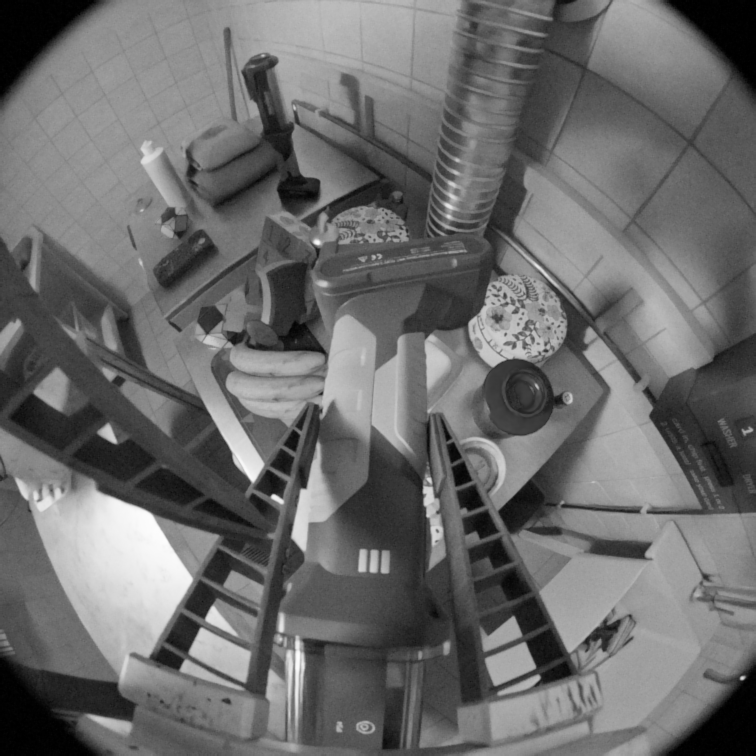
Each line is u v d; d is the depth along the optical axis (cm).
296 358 45.8
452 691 106.3
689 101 13.8
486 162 34.6
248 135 60.1
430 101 43.4
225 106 112.2
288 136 48.9
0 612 46.1
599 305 47.8
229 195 64.5
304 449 10.2
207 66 86.2
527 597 6.2
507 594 7.4
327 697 6.9
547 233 47.9
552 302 45.1
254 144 61.3
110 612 36.1
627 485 67.1
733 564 35.6
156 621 36.8
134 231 65.2
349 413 12.1
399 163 66.4
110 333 139.7
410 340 13.7
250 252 61.1
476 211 43.6
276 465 9.9
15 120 36.2
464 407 50.9
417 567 9.2
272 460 9.5
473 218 45.3
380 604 8.3
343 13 36.6
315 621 7.8
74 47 33.2
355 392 12.6
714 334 29.1
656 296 33.1
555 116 30.5
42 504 40.7
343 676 7.3
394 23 33.5
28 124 43.3
